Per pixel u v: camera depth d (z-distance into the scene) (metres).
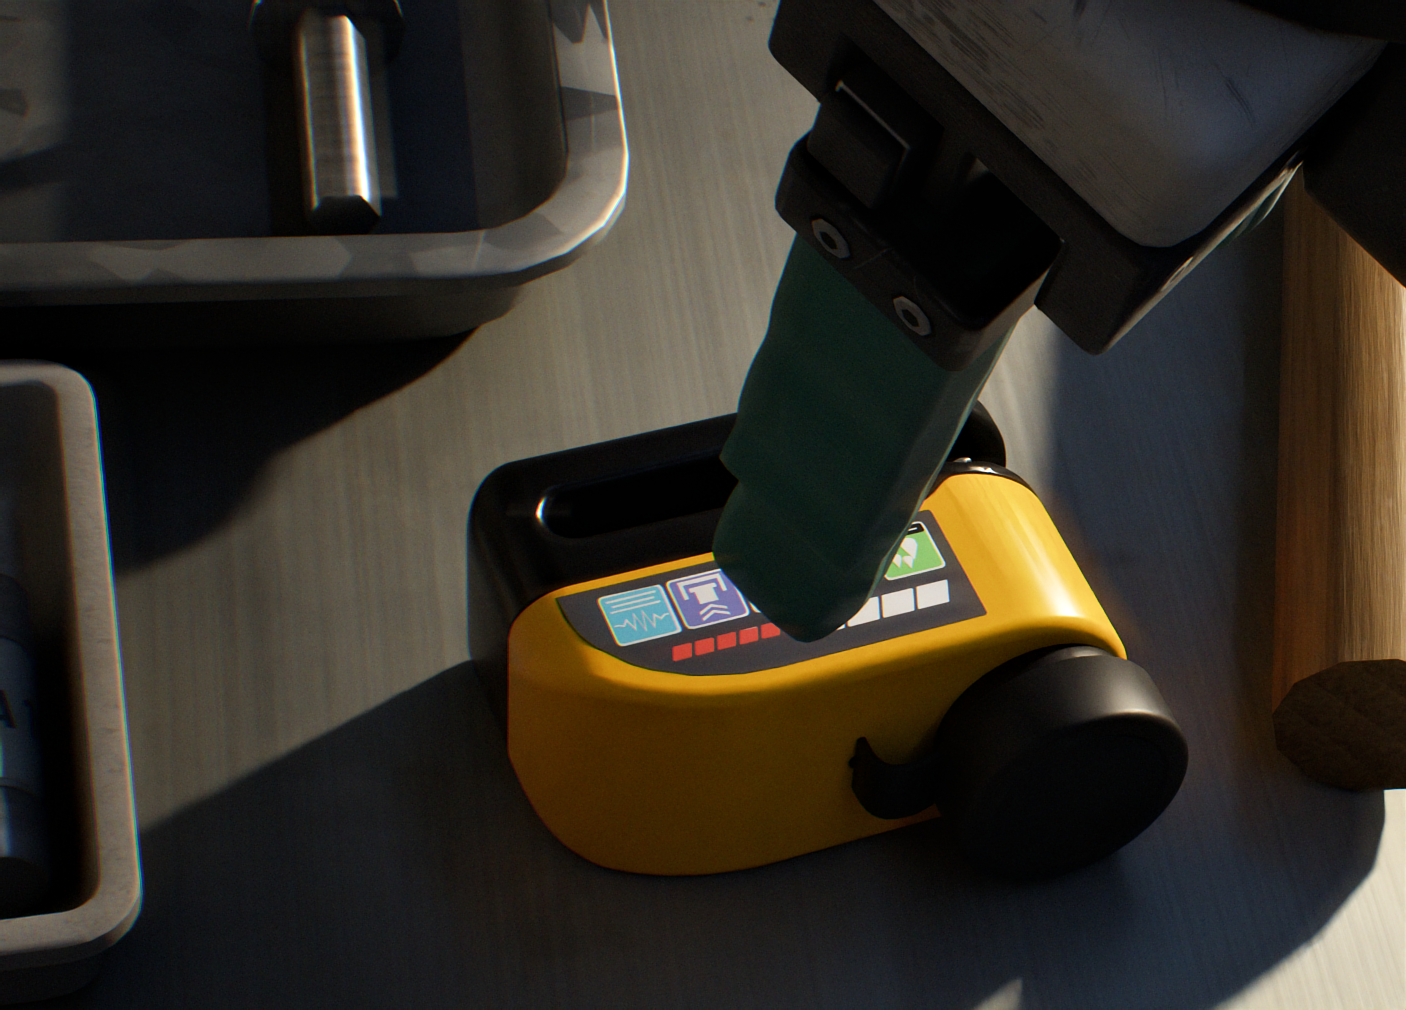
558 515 0.472
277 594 0.499
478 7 0.588
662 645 0.453
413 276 0.506
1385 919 0.492
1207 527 0.539
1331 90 0.261
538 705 0.456
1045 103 0.256
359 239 0.509
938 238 0.283
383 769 0.480
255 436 0.519
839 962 0.471
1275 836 0.499
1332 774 0.504
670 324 0.550
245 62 0.571
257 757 0.478
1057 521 0.535
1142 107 0.248
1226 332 0.571
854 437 0.319
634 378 0.540
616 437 0.531
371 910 0.464
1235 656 0.522
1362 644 0.487
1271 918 0.489
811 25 0.274
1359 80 0.275
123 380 0.522
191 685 0.485
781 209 0.290
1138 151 0.251
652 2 0.604
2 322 0.508
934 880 0.483
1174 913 0.486
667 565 0.462
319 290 0.503
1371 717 0.494
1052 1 0.248
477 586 0.470
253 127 0.561
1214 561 0.535
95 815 0.440
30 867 0.442
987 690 0.468
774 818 0.471
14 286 0.491
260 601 0.497
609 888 0.473
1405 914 0.493
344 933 0.461
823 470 0.329
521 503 0.466
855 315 0.298
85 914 0.430
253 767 0.477
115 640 0.461
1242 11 0.251
